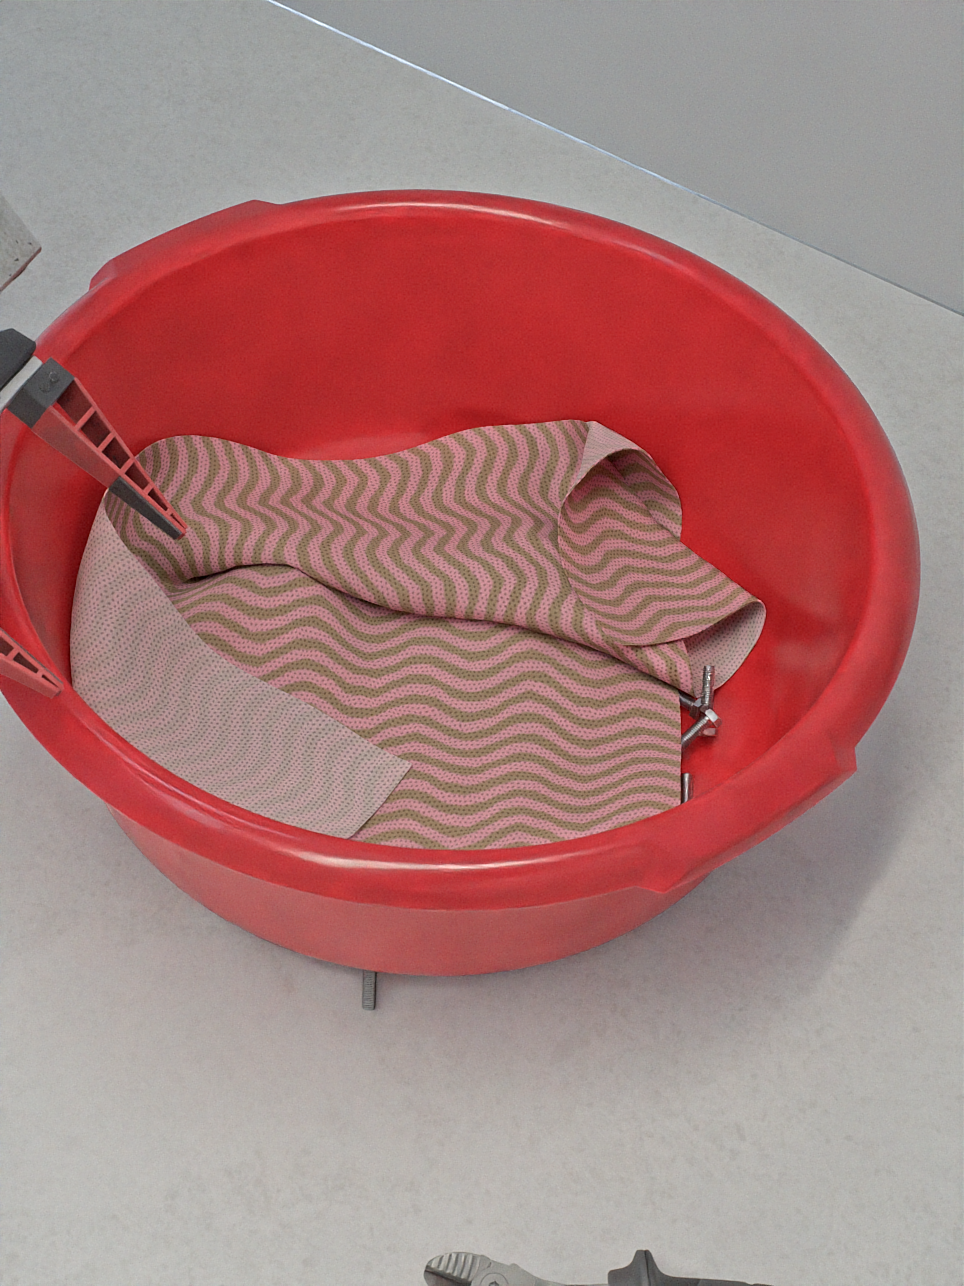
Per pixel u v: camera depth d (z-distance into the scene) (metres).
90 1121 0.893
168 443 1.042
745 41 1.163
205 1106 0.900
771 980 0.951
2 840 0.969
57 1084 0.901
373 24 1.302
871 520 0.926
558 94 1.260
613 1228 0.879
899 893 0.981
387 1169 0.888
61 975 0.931
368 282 1.051
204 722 0.989
